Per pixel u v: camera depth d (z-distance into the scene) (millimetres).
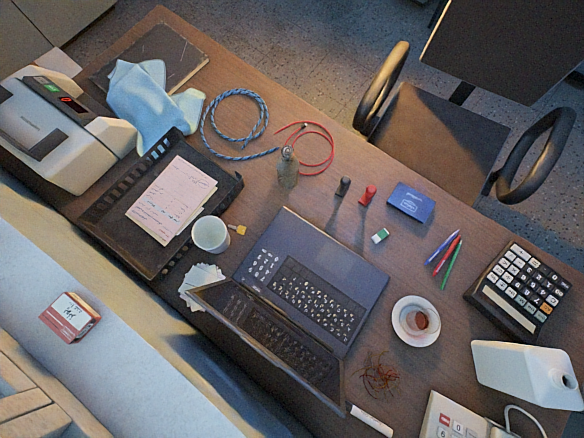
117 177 909
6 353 465
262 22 2051
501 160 1753
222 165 920
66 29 1864
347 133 951
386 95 1290
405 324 784
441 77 1918
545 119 1135
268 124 961
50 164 781
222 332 783
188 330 727
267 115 961
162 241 845
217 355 718
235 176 909
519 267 812
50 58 1363
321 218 870
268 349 550
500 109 1848
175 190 888
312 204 883
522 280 797
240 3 2096
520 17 984
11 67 1773
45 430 397
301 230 842
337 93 1891
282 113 972
